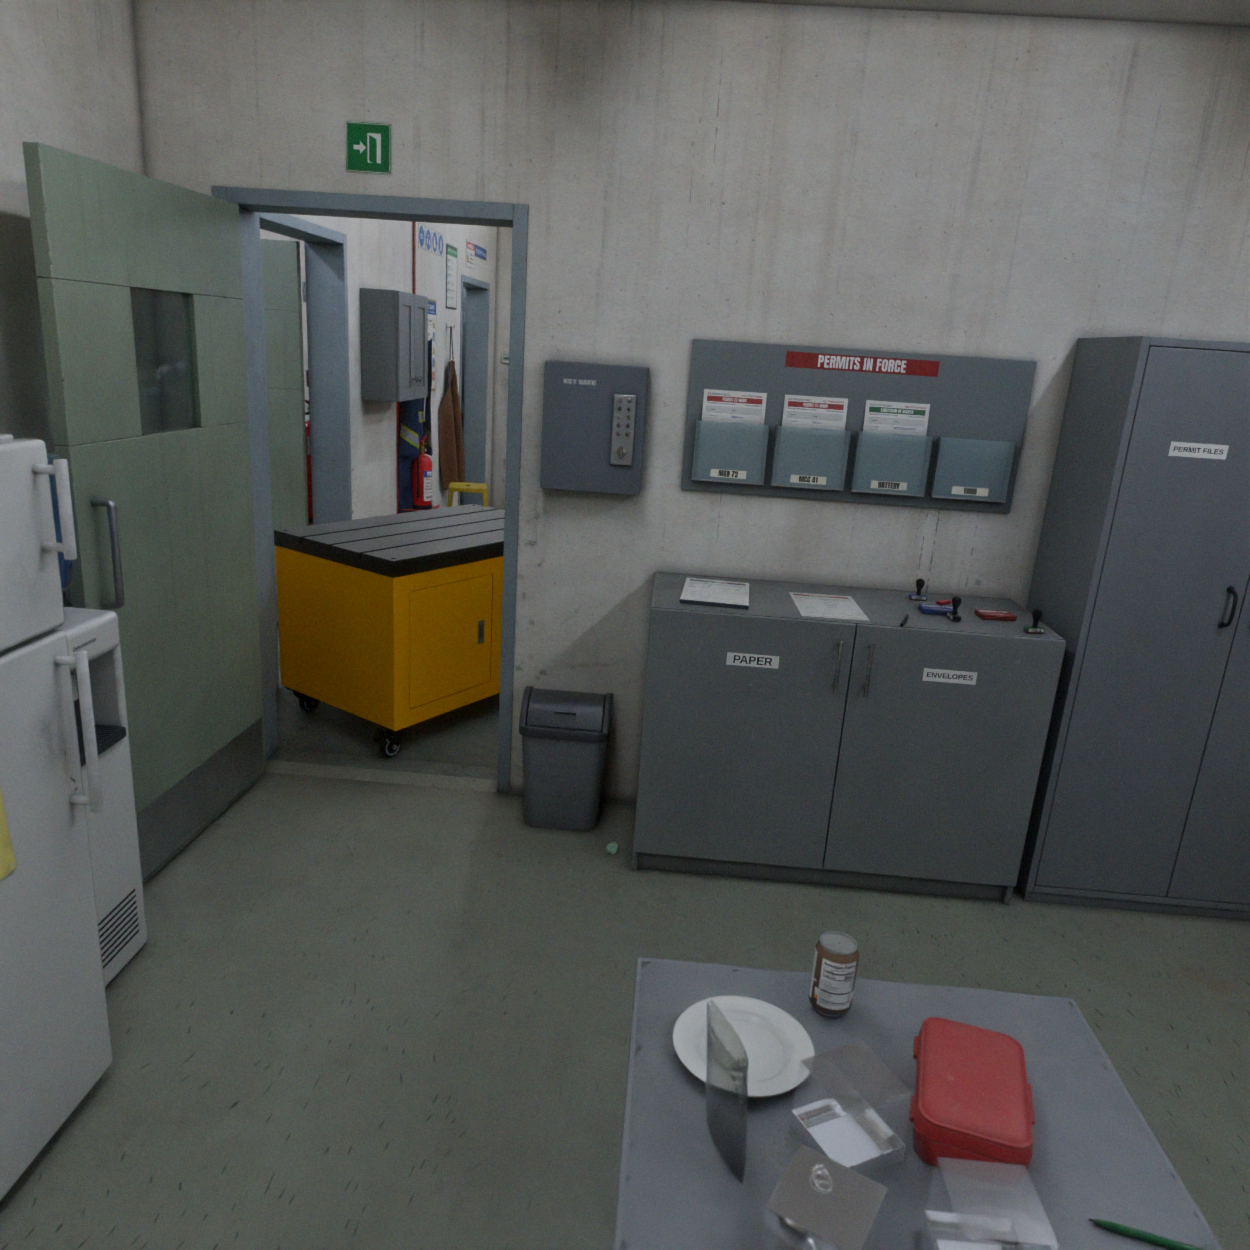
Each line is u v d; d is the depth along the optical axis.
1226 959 2.874
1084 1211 1.114
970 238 2.977
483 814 3.451
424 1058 2.270
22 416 2.604
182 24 2.955
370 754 3.879
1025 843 3.135
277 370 5.025
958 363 3.070
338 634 3.865
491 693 4.221
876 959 2.762
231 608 3.258
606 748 3.434
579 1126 2.102
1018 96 2.858
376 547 3.785
